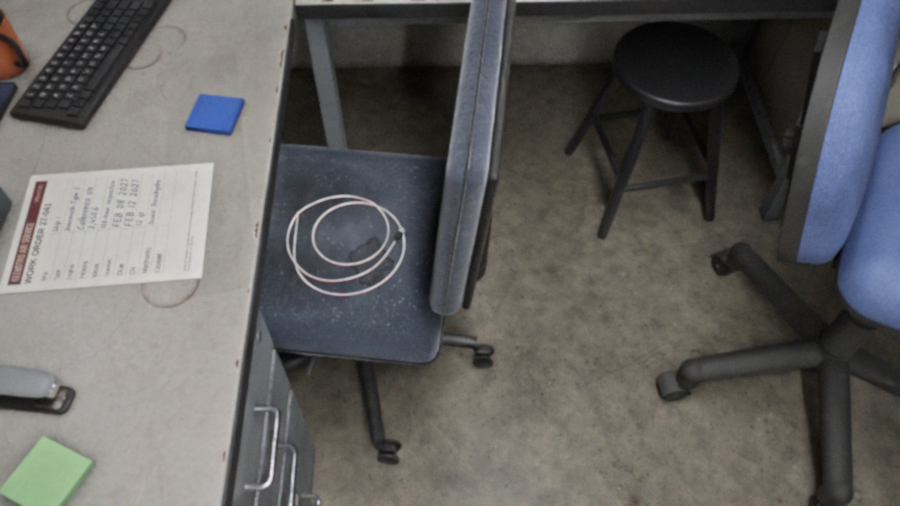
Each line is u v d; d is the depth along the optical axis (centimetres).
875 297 120.0
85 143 120.5
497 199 209.1
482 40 107.7
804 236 116.6
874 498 162.8
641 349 182.9
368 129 223.9
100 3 137.1
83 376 97.5
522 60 238.7
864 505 161.9
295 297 136.0
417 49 233.8
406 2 141.3
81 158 118.7
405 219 146.2
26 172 117.0
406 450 168.3
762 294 192.0
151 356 99.2
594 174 214.5
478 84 102.6
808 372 179.7
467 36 110.9
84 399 95.7
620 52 176.9
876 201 129.5
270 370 117.8
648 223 204.7
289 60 134.2
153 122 123.2
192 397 95.9
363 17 143.2
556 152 219.1
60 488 88.2
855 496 163.0
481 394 176.0
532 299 190.8
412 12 142.6
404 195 149.5
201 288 105.2
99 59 128.7
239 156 119.1
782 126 213.5
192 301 104.0
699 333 185.5
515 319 187.5
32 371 91.5
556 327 186.2
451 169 95.4
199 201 113.8
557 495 162.8
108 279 105.8
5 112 124.2
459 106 101.7
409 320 133.4
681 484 164.3
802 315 170.9
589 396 175.9
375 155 155.7
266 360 113.0
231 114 123.0
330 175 152.4
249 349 101.3
